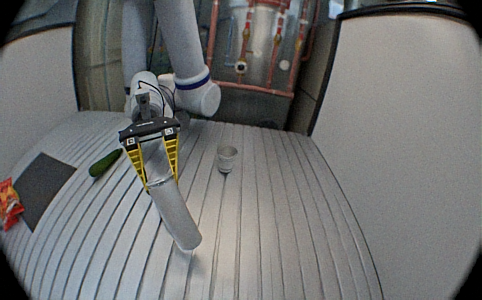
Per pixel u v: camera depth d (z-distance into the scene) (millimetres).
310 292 264
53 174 362
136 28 370
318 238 407
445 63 116
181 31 413
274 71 1165
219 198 504
